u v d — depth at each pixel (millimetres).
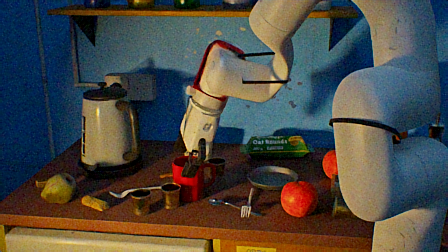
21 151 1789
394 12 683
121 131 1403
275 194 1309
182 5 1434
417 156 699
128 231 1181
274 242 1138
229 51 1043
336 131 706
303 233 1124
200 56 1604
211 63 997
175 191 1218
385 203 664
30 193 1322
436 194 715
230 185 1362
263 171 1418
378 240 769
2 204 1263
